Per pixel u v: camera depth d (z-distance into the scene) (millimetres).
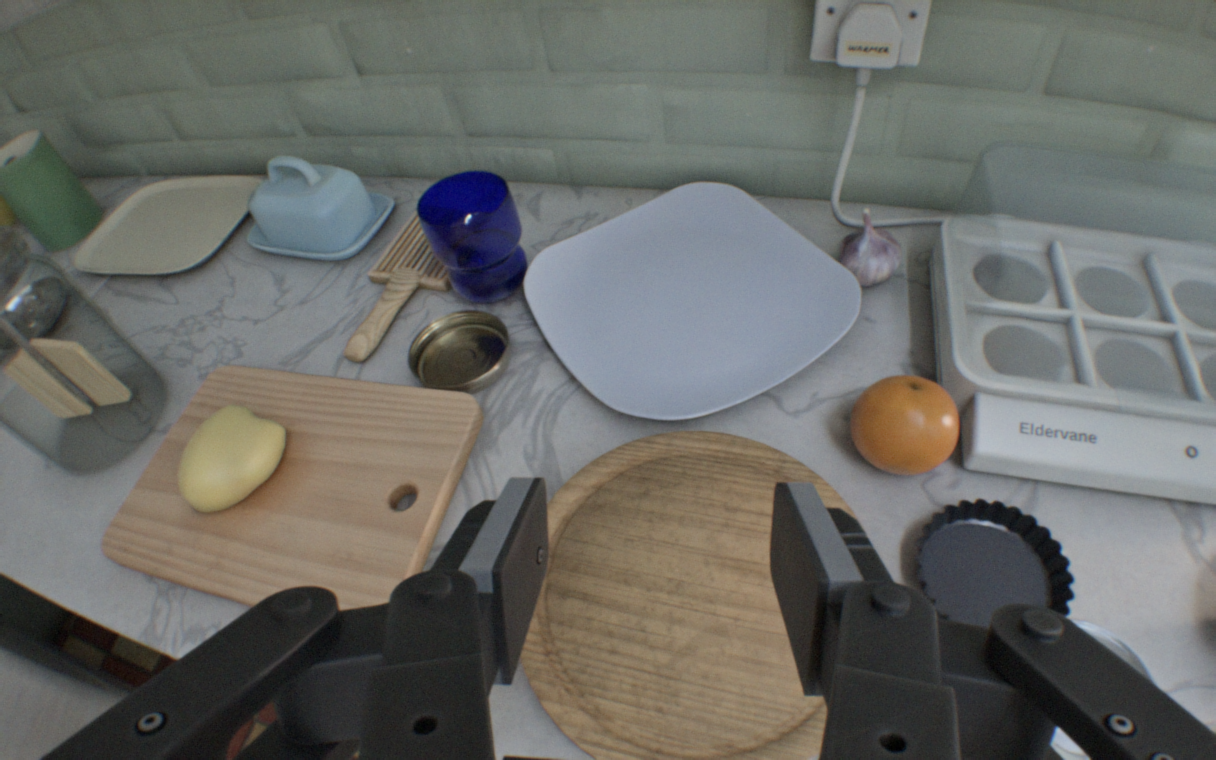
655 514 421
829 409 479
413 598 85
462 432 482
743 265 576
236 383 545
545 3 548
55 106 797
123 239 752
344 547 433
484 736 56
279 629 78
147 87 732
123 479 519
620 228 625
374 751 54
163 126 784
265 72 676
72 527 493
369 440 488
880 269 526
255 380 544
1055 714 65
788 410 483
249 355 594
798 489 119
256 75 683
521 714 372
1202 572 364
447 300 606
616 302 566
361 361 570
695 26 531
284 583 421
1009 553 393
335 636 82
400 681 63
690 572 394
